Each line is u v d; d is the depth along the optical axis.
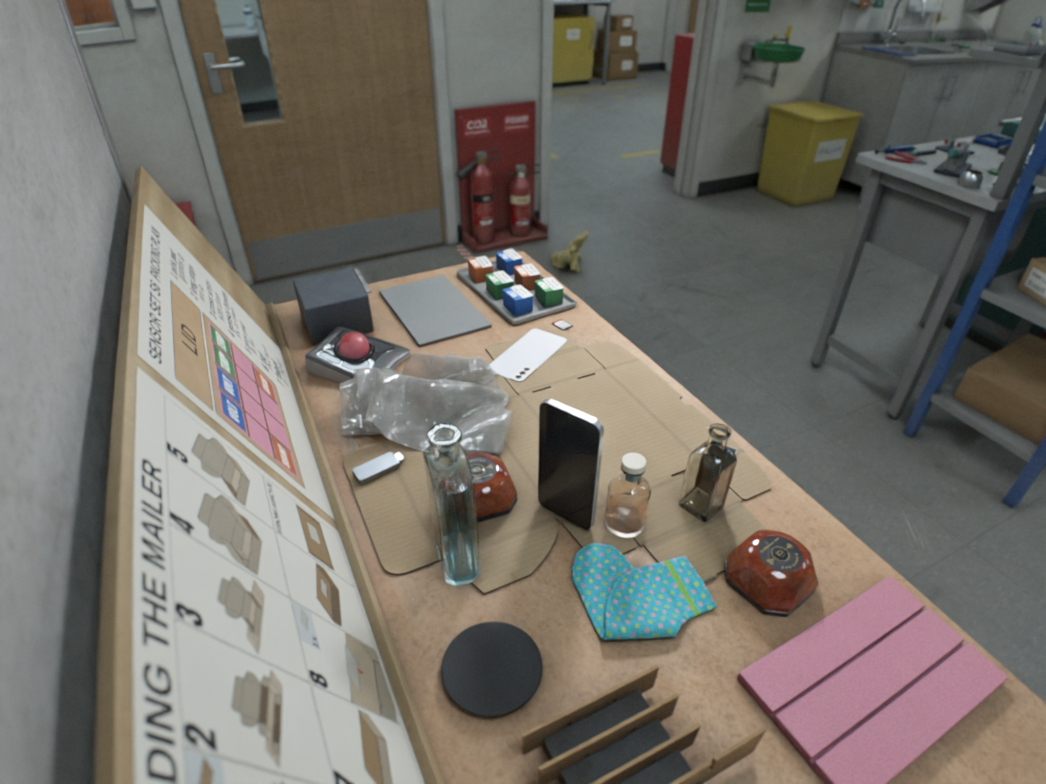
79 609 0.343
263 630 0.430
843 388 2.393
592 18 6.750
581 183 4.326
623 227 3.683
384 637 0.604
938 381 2.001
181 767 0.282
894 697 0.560
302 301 1.031
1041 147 1.544
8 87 0.474
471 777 0.515
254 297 1.102
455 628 0.630
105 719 0.268
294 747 0.374
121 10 2.269
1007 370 1.936
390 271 3.217
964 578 1.677
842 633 0.607
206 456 0.522
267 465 0.644
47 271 0.460
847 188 4.294
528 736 0.506
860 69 3.807
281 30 2.563
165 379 0.544
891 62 3.614
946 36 4.298
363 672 0.534
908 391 2.152
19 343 0.369
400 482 0.793
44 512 0.337
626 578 0.667
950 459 2.066
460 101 3.074
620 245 3.473
